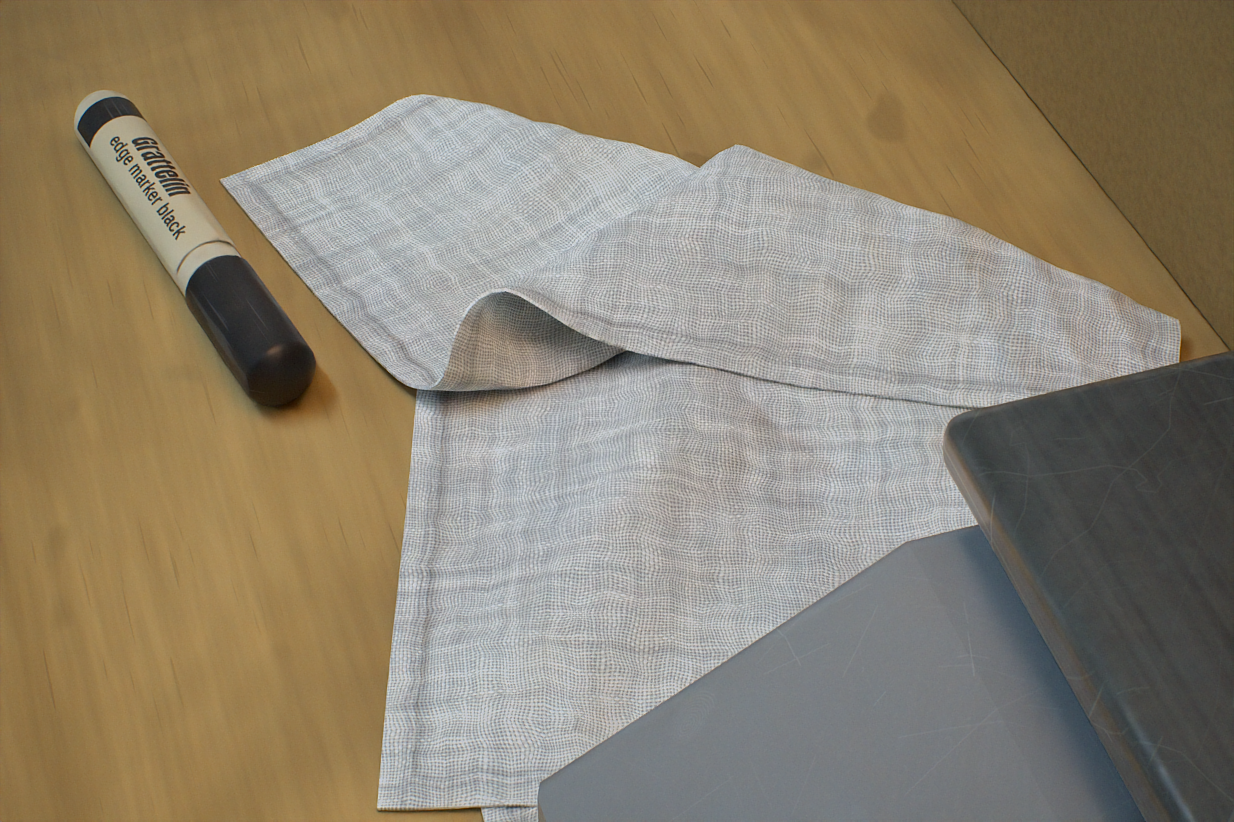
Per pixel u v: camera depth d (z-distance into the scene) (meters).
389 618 0.609
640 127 0.743
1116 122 0.704
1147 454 0.498
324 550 0.625
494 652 0.592
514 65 0.764
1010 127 0.744
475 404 0.658
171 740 0.582
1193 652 0.462
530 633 0.595
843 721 0.494
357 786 0.573
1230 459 0.497
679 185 0.689
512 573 0.612
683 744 0.510
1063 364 0.661
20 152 0.735
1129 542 0.481
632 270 0.668
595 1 0.788
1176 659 0.460
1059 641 0.470
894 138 0.740
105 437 0.652
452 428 0.652
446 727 0.581
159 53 0.769
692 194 0.683
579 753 0.575
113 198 0.720
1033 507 0.488
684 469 0.631
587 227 0.704
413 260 0.698
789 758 0.496
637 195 0.707
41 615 0.609
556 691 0.584
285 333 0.652
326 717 0.587
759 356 0.660
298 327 0.682
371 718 0.587
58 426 0.655
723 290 0.667
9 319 0.684
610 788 0.513
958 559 0.506
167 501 0.636
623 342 0.655
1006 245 0.679
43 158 0.733
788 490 0.633
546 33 0.776
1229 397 0.509
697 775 0.504
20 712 0.588
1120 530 0.483
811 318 0.666
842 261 0.673
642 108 0.749
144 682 0.594
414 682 0.591
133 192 0.698
